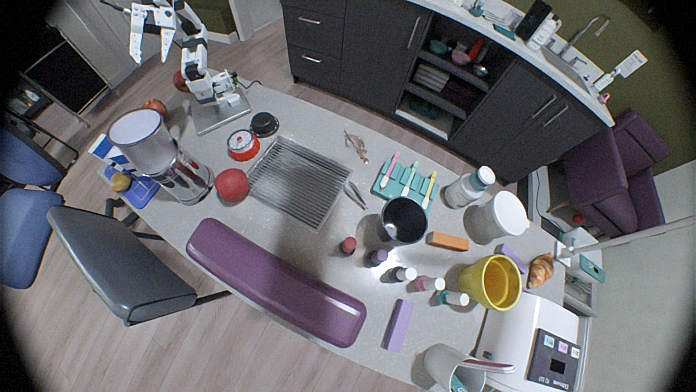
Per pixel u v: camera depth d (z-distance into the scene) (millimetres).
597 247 326
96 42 1027
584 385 831
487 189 1428
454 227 420
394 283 362
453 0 731
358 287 352
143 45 1449
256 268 289
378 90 1287
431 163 476
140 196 346
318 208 399
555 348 239
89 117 1222
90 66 991
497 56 969
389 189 414
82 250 214
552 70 639
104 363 661
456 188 398
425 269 378
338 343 269
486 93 946
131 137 230
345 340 269
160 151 237
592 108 638
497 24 742
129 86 1413
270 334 912
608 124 634
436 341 329
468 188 371
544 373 223
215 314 901
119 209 996
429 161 477
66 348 619
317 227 384
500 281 331
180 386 725
